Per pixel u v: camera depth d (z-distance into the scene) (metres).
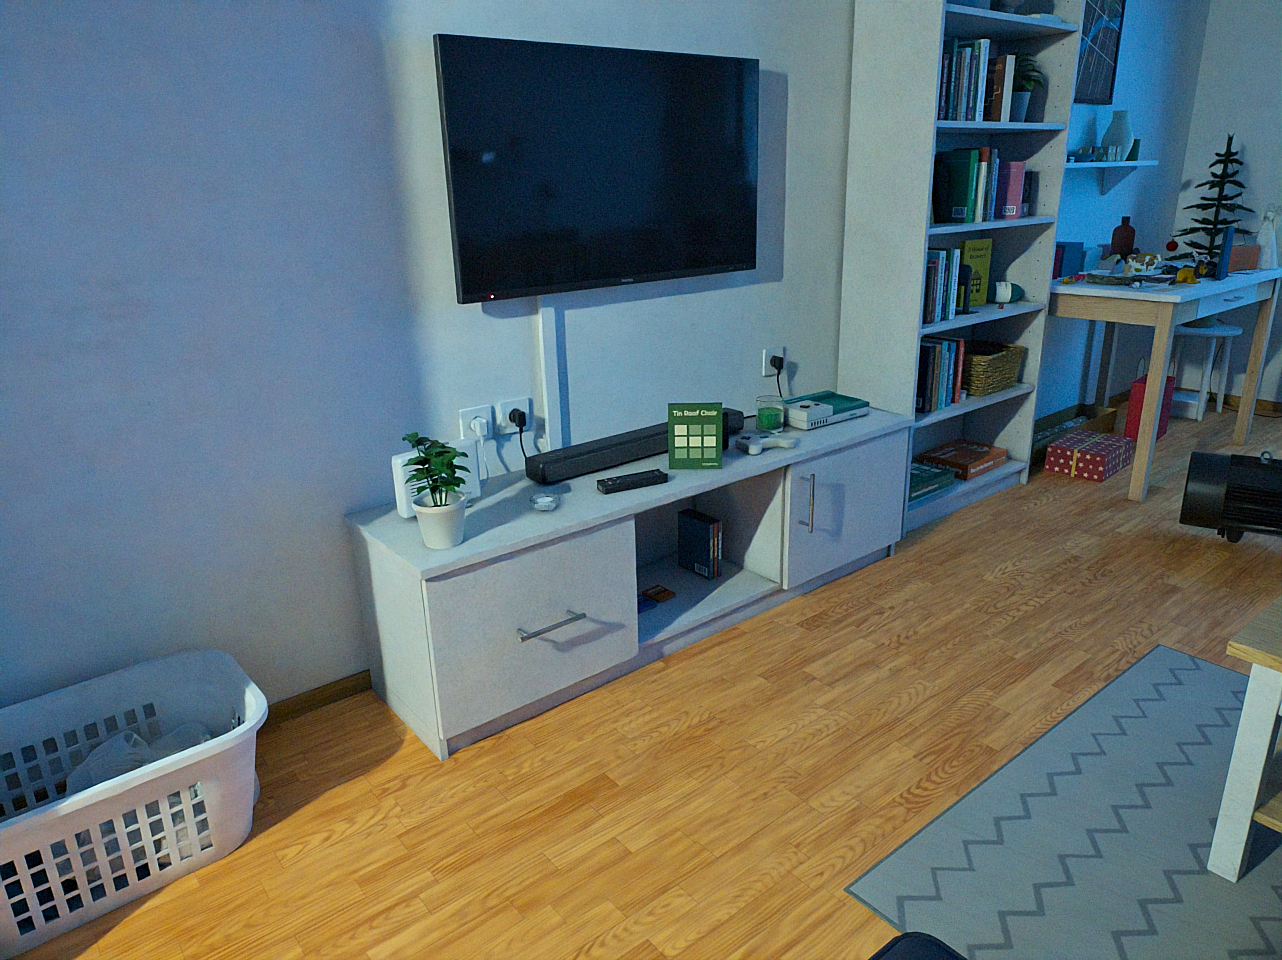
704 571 2.479
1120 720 1.917
